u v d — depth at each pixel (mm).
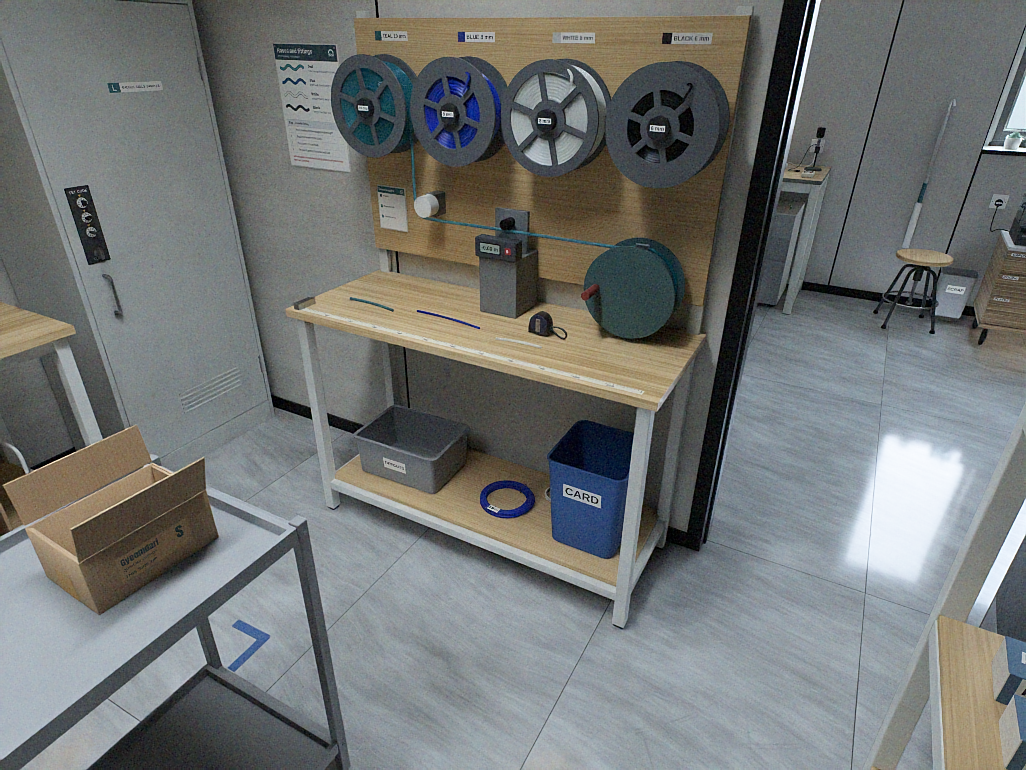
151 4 2264
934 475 2836
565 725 1784
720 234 1888
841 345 4043
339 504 2618
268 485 2725
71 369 2029
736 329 1973
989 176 4140
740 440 3067
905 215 4440
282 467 2840
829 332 4223
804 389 3526
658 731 1772
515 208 2119
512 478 2516
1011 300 3843
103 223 2291
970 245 4337
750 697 1868
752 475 2820
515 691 1875
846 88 4303
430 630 2064
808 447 3021
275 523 1207
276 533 1217
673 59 1712
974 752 798
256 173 2689
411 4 2053
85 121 2166
